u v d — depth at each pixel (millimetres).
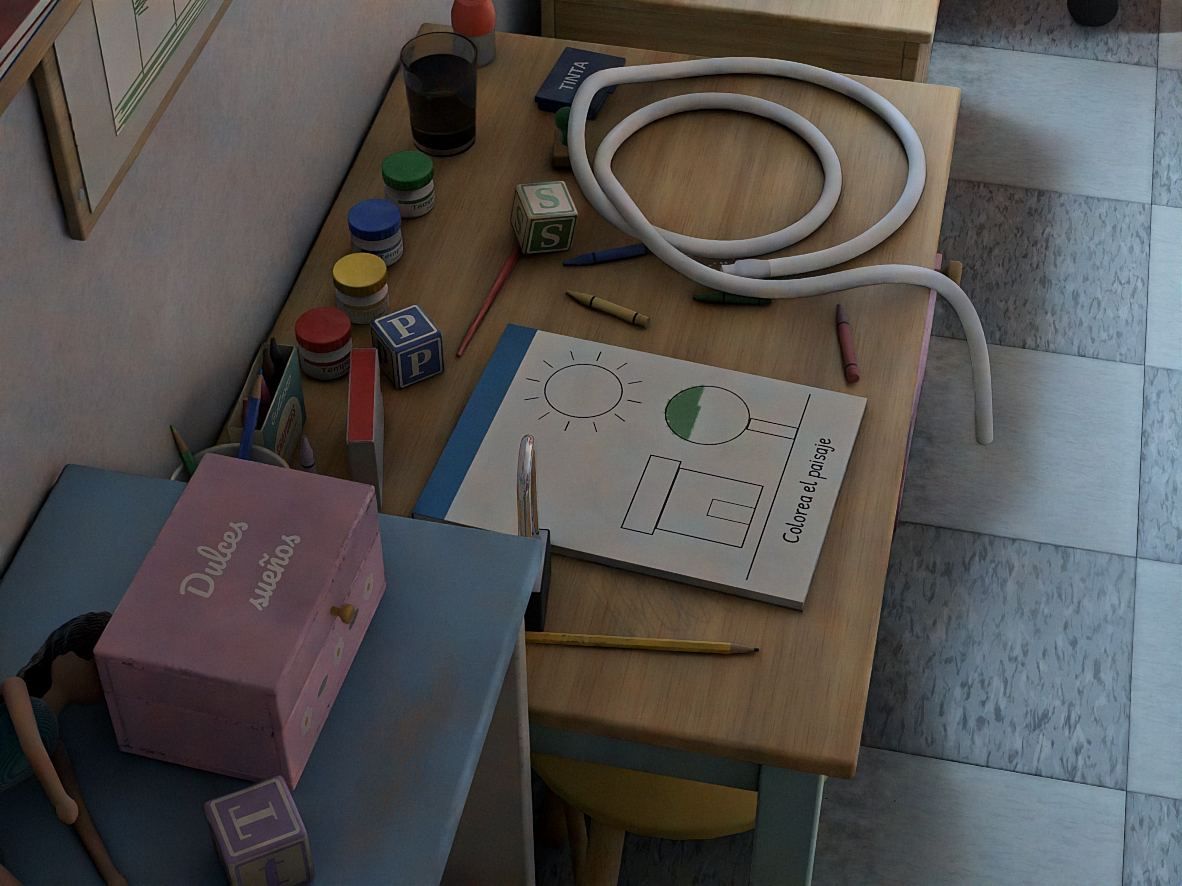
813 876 1872
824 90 1745
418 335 1469
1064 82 2743
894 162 1674
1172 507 2194
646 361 1494
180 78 1271
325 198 1642
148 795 1033
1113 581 2121
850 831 1907
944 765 1959
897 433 1453
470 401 1465
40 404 1170
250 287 1496
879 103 1711
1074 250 2497
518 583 1131
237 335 1484
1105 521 2180
